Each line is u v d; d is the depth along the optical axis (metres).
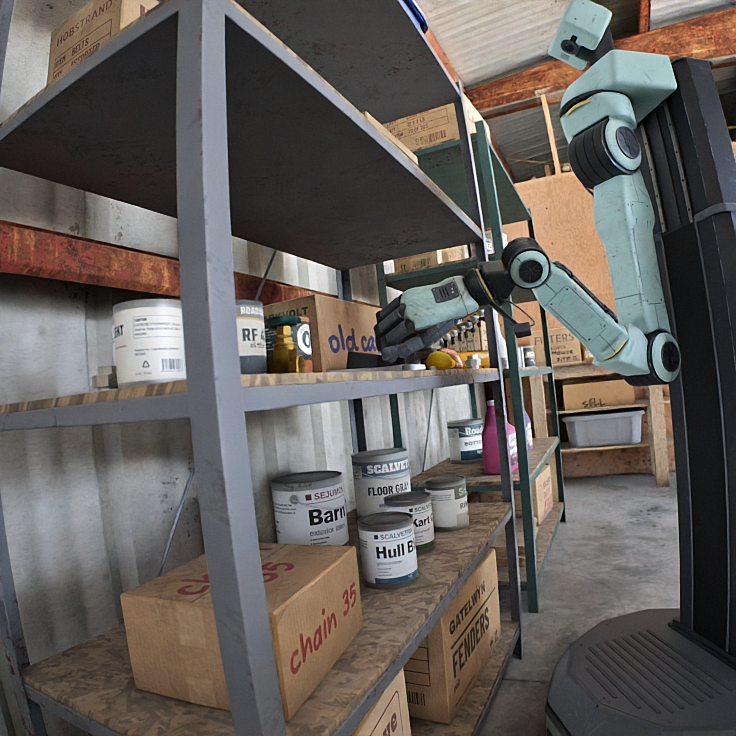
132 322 0.551
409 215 1.229
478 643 1.183
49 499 0.941
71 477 1.000
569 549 2.339
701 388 0.909
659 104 0.909
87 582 0.989
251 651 0.412
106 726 0.523
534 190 4.084
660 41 3.730
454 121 1.946
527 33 3.957
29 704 0.630
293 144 0.807
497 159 2.033
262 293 1.364
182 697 0.568
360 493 1.452
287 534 1.097
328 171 0.929
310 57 1.260
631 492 3.207
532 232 2.903
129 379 0.549
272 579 0.642
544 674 1.320
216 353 0.427
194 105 0.441
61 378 1.009
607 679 0.865
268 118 0.715
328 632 0.644
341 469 2.035
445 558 1.056
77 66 0.543
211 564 0.425
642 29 3.693
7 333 0.901
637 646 0.958
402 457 1.460
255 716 0.407
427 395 3.049
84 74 0.536
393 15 1.121
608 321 0.825
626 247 0.891
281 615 0.542
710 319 0.865
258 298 1.346
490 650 1.266
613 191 0.898
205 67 0.443
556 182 4.003
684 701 0.742
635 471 3.727
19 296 0.935
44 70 0.991
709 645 0.879
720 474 0.864
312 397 0.564
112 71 0.542
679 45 3.662
